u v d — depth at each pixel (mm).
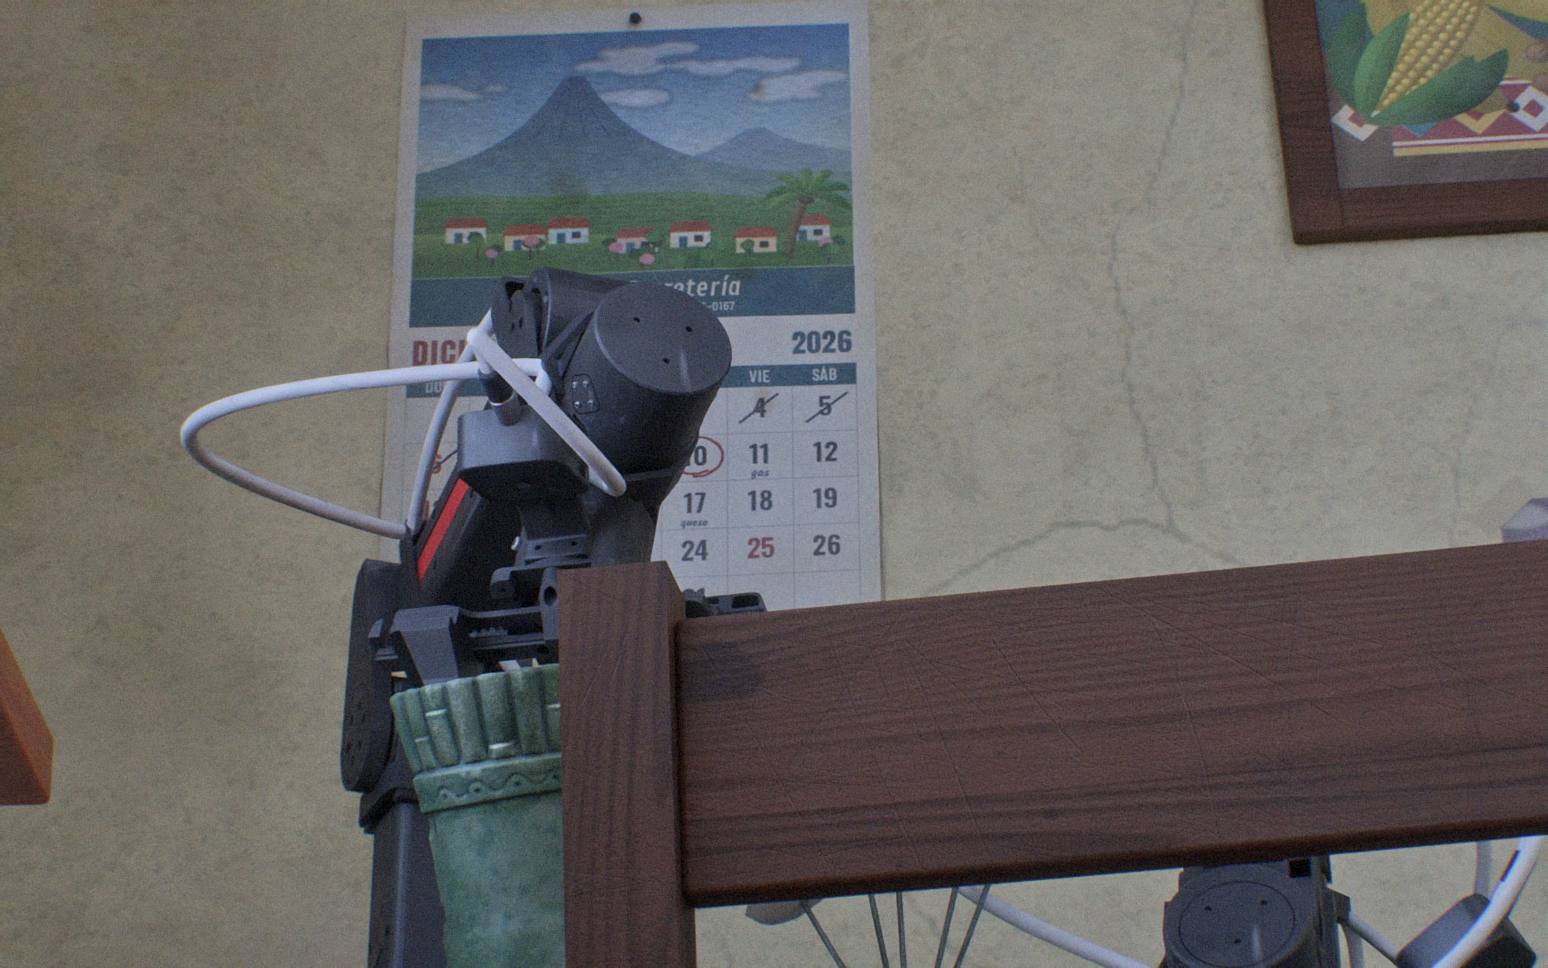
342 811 2375
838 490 2460
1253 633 1231
